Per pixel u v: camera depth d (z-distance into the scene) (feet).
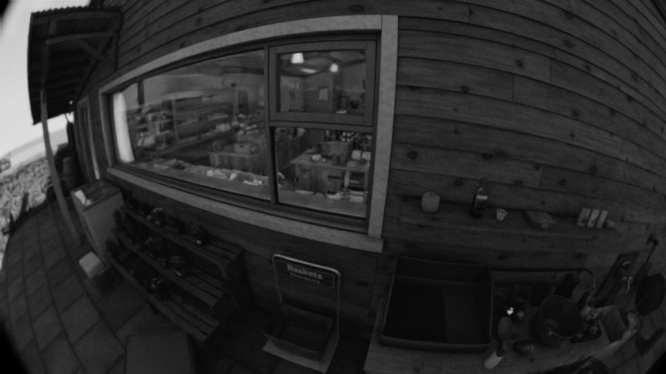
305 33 3.124
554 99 2.324
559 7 1.731
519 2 2.007
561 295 2.407
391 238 3.881
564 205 2.713
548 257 3.071
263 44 3.551
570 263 2.913
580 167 2.425
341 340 5.170
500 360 1.963
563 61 2.048
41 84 3.110
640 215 1.905
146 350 2.886
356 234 4.027
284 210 4.598
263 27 3.192
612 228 2.096
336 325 4.784
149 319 4.502
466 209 3.132
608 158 2.144
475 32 2.432
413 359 2.325
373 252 4.052
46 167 8.129
